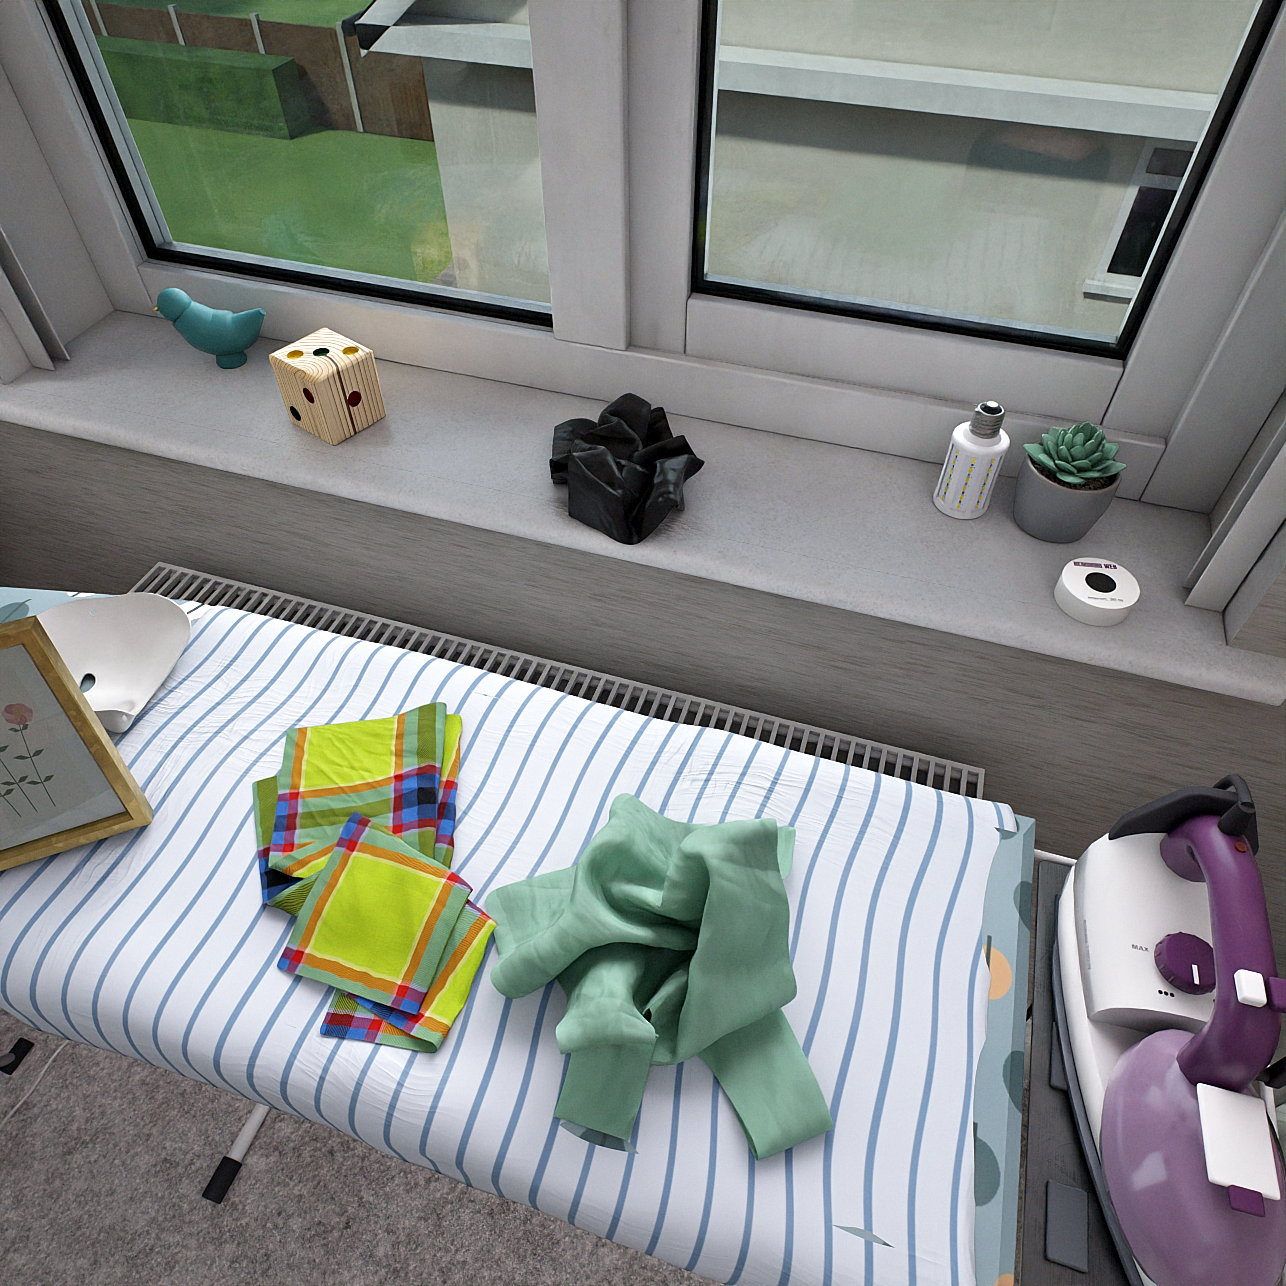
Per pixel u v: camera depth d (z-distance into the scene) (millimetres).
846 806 706
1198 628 767
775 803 709
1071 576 776
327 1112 581
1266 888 955
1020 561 821
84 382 1011
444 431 951
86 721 627
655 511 823
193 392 998
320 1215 1302
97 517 1139
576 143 799
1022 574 810
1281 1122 1274
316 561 1062
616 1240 555
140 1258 1267
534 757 737
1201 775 868
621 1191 538
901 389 890
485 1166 554
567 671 1001
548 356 968
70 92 932
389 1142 576
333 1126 608
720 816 701
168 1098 1405
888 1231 521
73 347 1060
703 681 999
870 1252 515
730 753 739
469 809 705
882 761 918
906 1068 579
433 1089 567
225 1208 1308
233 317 998
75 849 681
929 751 965
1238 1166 471
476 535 943
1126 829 614
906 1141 551
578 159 809
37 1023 652
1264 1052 482
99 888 660
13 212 970
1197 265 734
